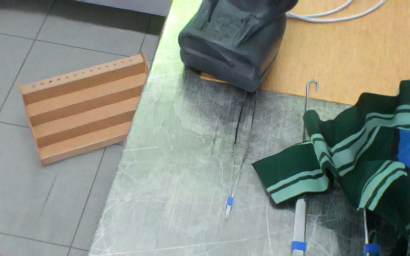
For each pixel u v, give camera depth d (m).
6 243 1.461
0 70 1.765
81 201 1.536
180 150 0.553
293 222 0.512
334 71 0.615
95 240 0.499
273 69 0.613
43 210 1.516
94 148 1.615
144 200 0.522
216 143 0.560
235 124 0.573
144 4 1.702
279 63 0.618
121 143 1.642
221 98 0.590
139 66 1.661
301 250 0.494
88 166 1.596
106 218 0.510
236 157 0.552
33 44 1.829
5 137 1.634
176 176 0.537
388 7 0.674
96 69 1.631
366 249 0.498
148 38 1.868
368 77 0.613
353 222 0.520
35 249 1.456
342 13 0.664
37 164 1.591
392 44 0.641
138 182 0.532
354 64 0.622
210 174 0.540
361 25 0.655
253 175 0.542
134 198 0.522
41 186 1.554
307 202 0.529
